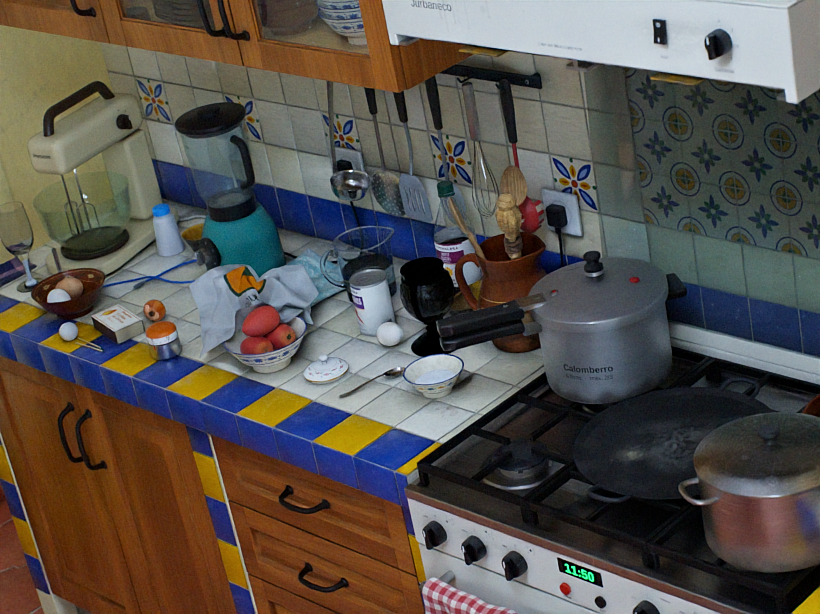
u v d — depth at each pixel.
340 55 3.355
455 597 3.191
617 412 3.266
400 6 2.974
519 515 3.130
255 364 3.654
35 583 4.617
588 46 2.735
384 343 3.680
